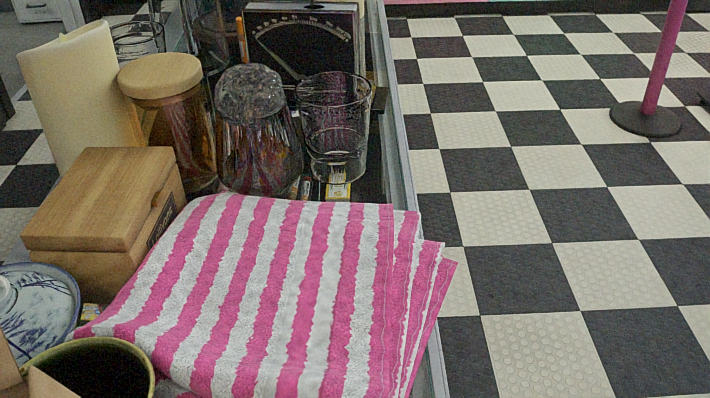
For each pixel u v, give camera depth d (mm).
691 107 2630
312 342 414
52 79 519
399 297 450
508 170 2268
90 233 446
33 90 533
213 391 367
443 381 421
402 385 393
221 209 533
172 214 542
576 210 2060
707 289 1737
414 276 472
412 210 579
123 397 386
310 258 483
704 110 2605
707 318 1647
